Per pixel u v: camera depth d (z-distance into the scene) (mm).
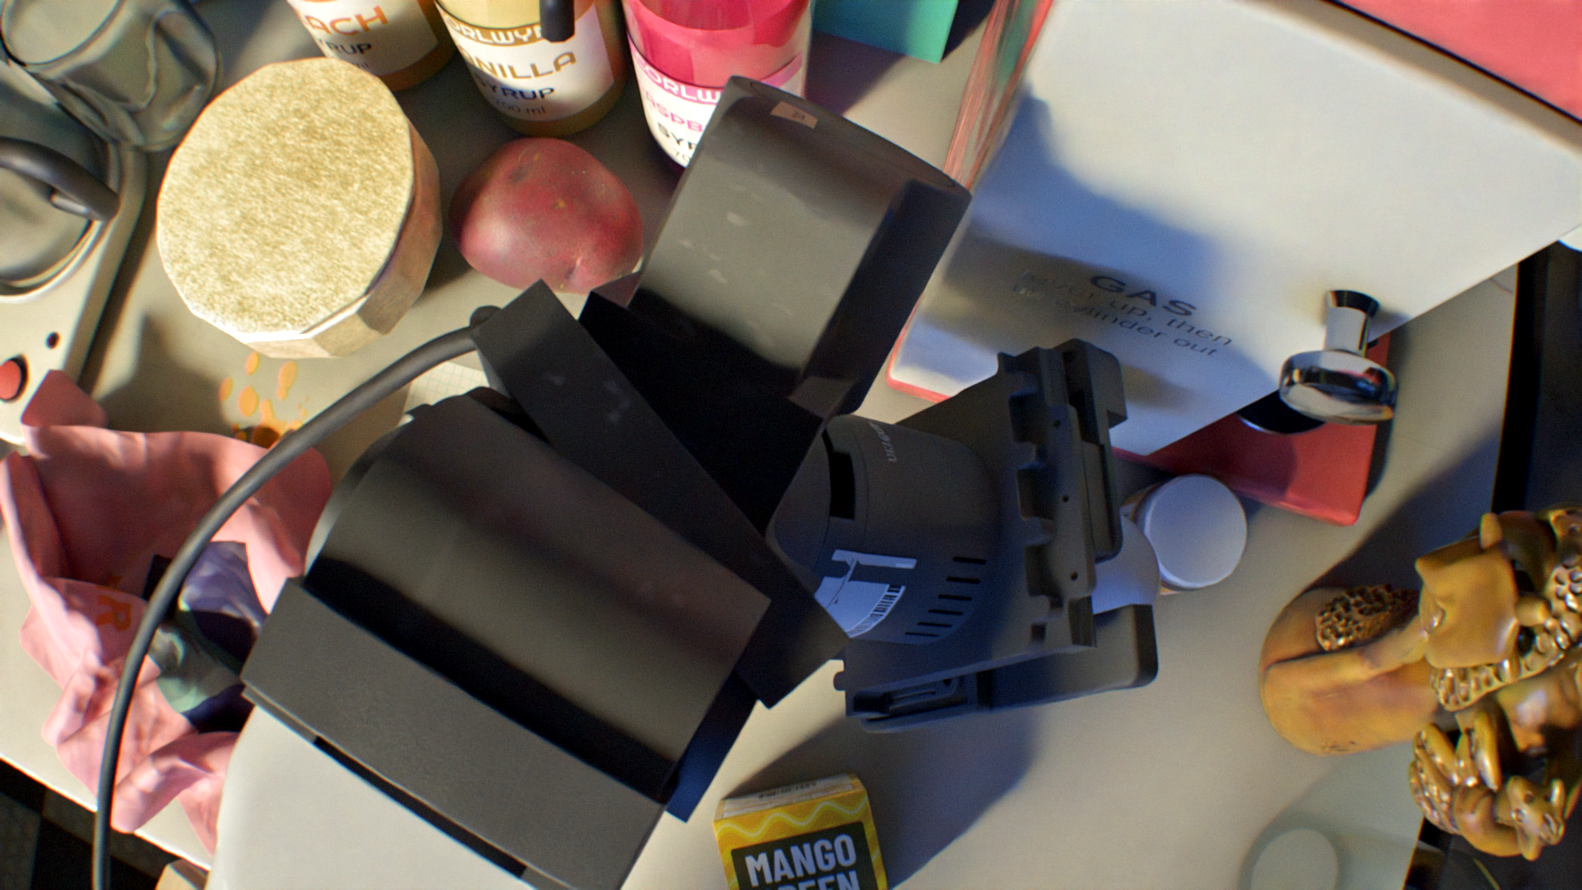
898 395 534
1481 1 148
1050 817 503
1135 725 511
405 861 165
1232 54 192
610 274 493
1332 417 274
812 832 441
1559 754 322
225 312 434
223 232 440
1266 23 178
